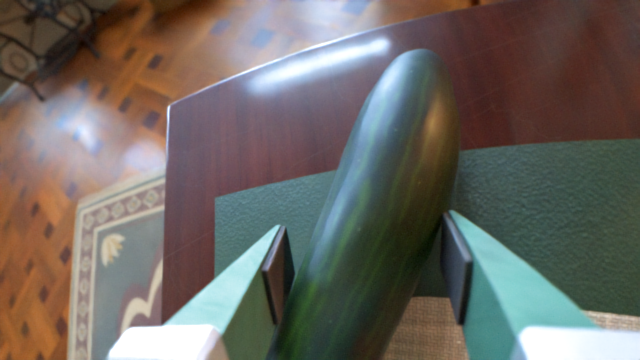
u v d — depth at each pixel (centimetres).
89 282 138.7
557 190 7.6
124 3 137.4
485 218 9.4
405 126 7.6
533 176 8.1
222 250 16.4
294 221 14.1
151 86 122.3
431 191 7.9
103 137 139.2
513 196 8.7
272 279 9.7
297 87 13.8
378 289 8.9
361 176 8.5
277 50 88.3
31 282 169.2
